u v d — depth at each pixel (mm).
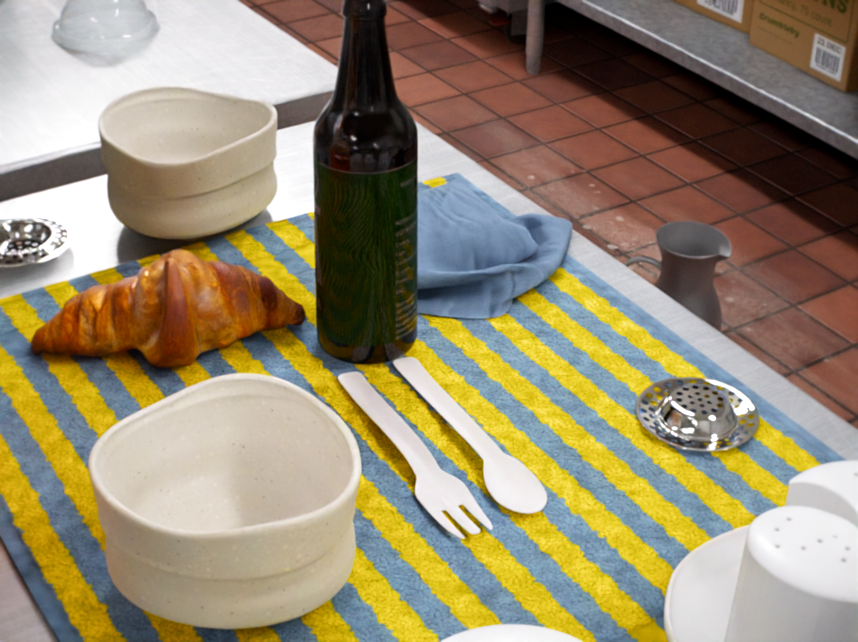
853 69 2761
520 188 2961
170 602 622
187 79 1186
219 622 624
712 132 3215
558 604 672
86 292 826
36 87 1170
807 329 2536
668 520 725
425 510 728
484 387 819
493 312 880
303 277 915
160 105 990
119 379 817
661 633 657
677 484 749
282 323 851
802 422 803
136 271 917
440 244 917
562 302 897
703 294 2267
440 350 849
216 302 819
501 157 3078
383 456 764
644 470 758
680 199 2938
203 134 1002
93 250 947
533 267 889
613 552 704
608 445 776
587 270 930
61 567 684
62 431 774
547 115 3265
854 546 588
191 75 1193
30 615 661
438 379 824
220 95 987
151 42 1254
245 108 983
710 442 778
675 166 3065
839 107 2727
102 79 1184
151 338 810
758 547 589
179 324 799
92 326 815
